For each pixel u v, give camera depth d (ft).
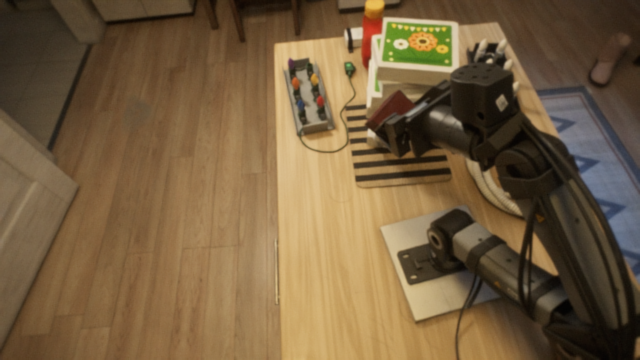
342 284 2.603
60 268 5.385
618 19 7.550
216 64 7.556
